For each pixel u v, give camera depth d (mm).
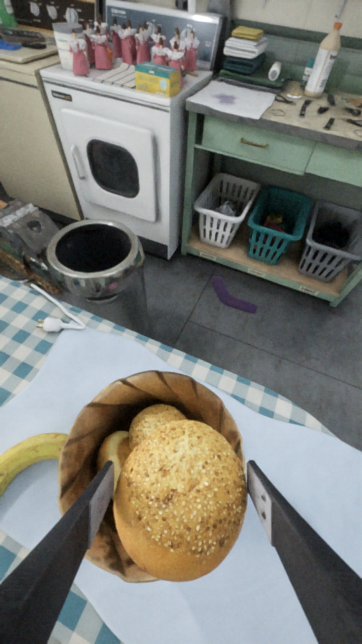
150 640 272
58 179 1644
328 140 1039
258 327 1579
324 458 381
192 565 114
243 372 1407
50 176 1653
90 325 485
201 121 1285
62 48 1153
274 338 1542
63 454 228
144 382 279
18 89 1295
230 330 1555
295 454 382
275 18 1267
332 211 1721
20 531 315
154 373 277
